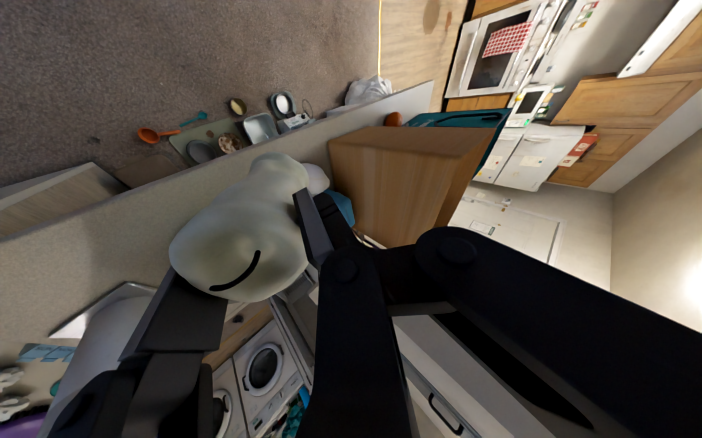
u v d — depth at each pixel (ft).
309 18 3.150
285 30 2.994
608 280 4.815
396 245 1.436
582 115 6.035
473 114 1.554
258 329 6.613
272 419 4.782
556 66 6.378
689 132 5.329
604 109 5.656
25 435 1.086
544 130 6.534
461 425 1.378
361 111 1.498
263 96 3.222
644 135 5.433
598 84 5.487
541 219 6.817
